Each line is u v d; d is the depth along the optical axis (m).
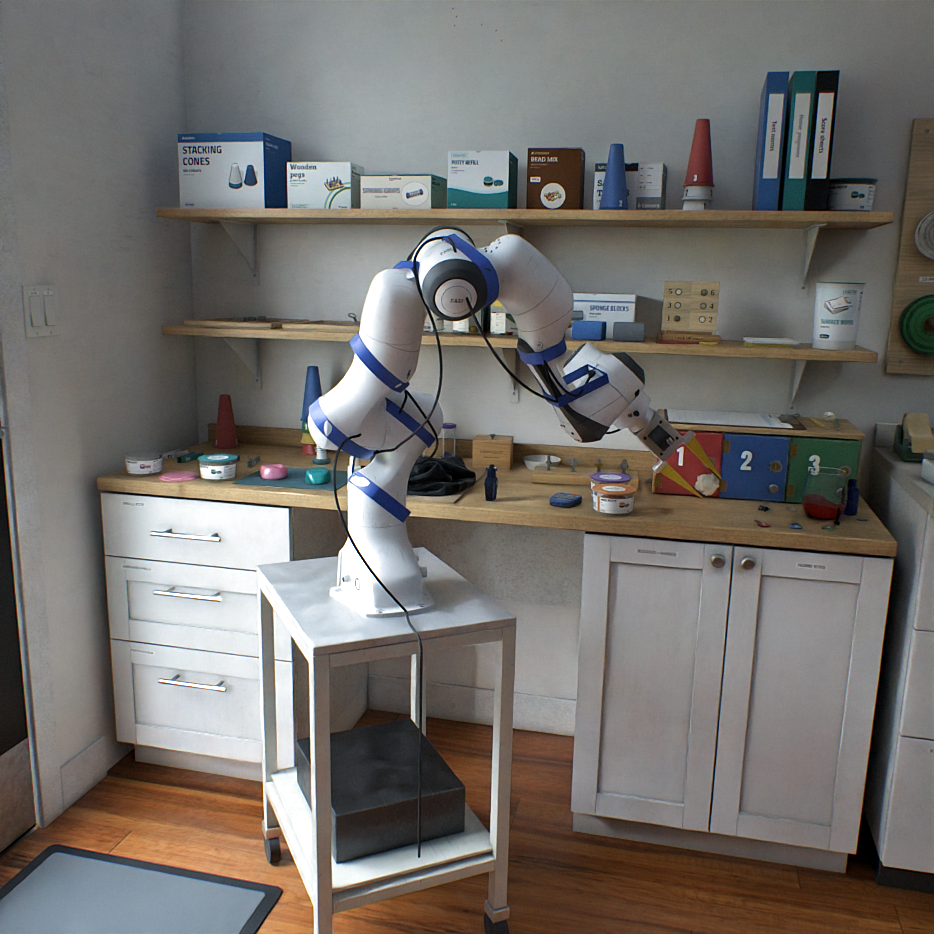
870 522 1.915
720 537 1.854
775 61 2.149
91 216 2.152
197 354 2.657
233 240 2.424
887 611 2.000
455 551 2.555
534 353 1.575
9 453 1.930
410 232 2.437
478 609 1.664
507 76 2.300
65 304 2.084
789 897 1.932
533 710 2.612
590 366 1.698
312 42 2.399
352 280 2.501
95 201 2.163
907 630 1.823
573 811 2.064
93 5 2.103
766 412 2.312
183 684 2.196
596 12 2.221
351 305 2.516
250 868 1.991
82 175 2.109
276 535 2.103
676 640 1.934
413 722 2.003
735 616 1.888
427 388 2.512
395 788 1.743
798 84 1.918
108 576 2.236
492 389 2.469
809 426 2.107
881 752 1.961
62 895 1.880
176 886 1.917
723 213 1.992
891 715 1.900
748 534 1.839
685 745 1.976
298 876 1.968
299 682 2.209
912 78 2.089
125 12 2.221
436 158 2.382
